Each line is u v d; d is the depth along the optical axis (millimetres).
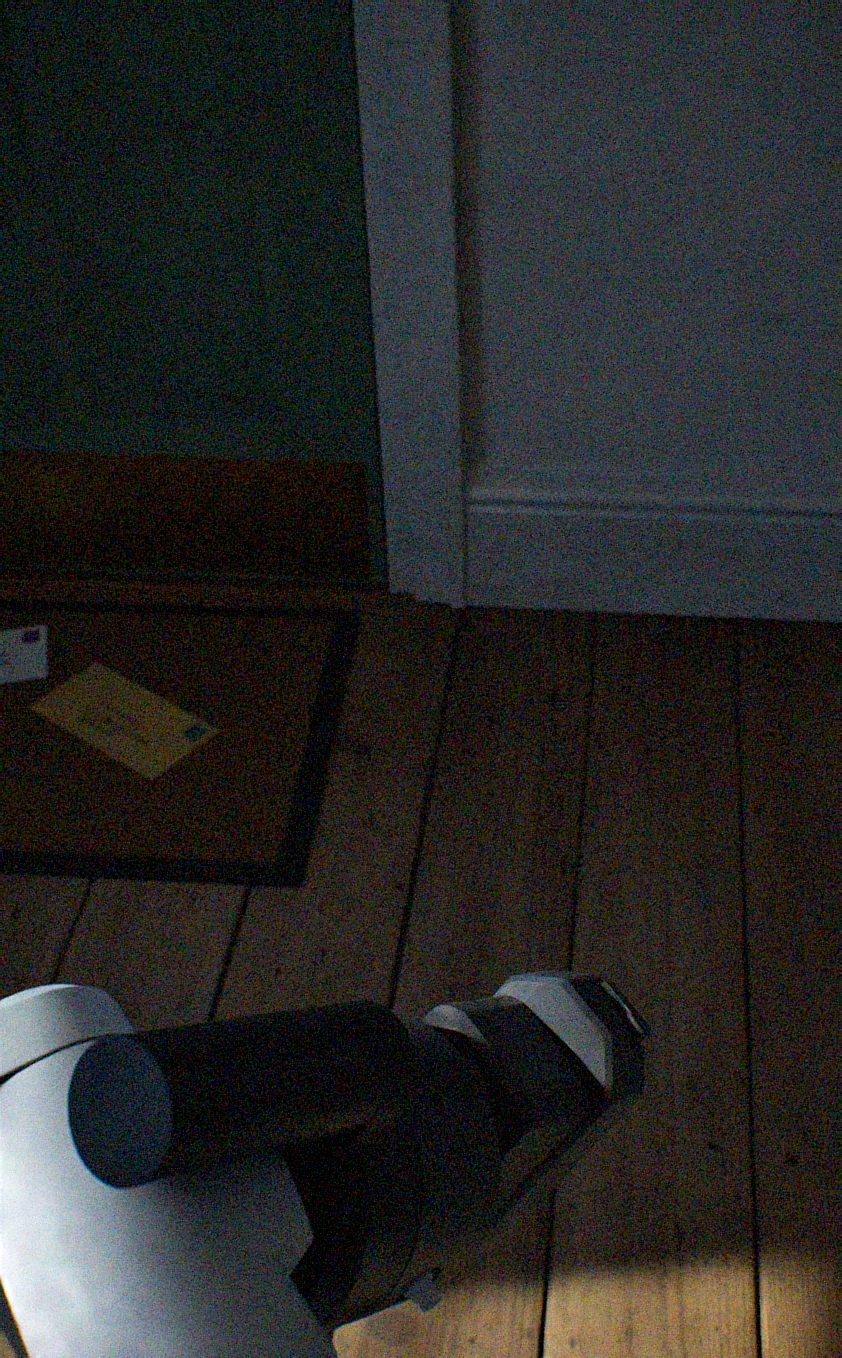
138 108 1793
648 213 1782
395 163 1765
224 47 1743
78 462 2093
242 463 2060
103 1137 375
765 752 1880
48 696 2006
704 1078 1530
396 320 1904
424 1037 495
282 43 1722
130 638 2092
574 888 1739
